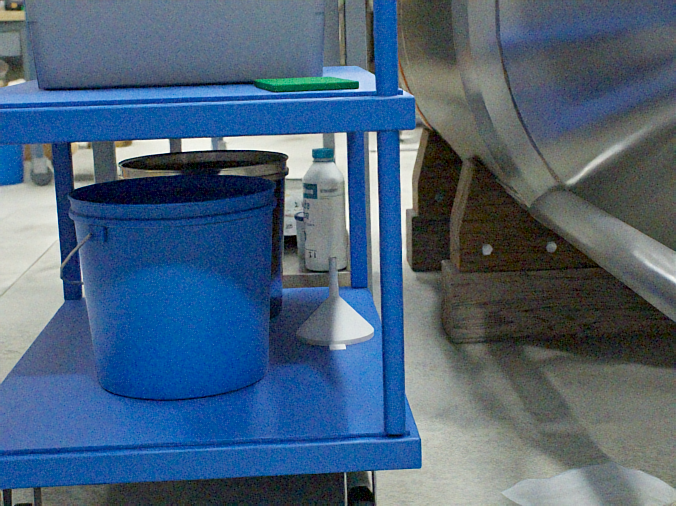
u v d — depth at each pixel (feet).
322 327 5.726
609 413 6.718
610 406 6.838
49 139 4.149
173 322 4.823
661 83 5.944
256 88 4.612
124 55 4.938
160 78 4.971
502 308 8.224
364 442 4.433
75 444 4.435
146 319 4.826
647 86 6.012
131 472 4.405
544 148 6.728
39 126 4.138
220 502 5.635
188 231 4.736
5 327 9.130
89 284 4.973
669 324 8.312
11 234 13.357
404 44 9.837
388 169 4.243
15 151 17.643
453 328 8.233
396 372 4.394
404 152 20.437
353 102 4.181
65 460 4.382
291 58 4.980
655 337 8.263
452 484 5.764
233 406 4.820
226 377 4.964
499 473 5.884
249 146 22.301
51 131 4.144
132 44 4.927
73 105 4.169
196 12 4.907
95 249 4.859
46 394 5.060
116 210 4.729
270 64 4.981
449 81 7.577
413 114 4.202
